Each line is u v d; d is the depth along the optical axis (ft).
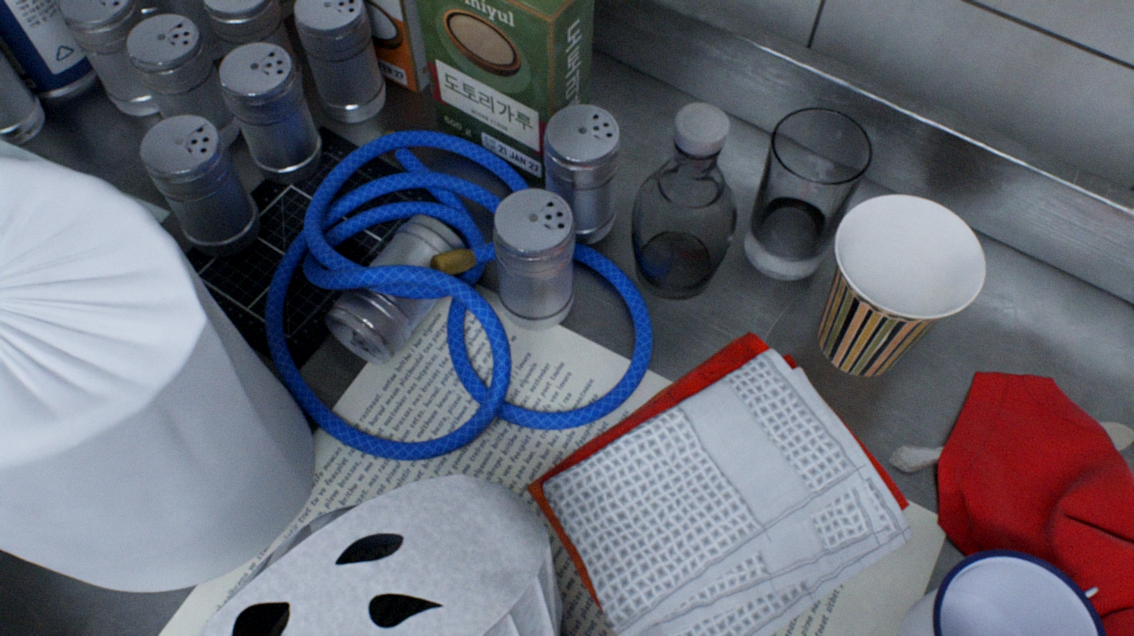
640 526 1.773
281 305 2.105
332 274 1.925
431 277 1.877
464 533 1.293
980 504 1.875
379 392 2.038
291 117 2.141
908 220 1.912
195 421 1.425
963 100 2.167
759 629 1.747
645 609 1.700
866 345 1.929
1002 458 1.947
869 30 2.168
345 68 2.260
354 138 2.403
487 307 1.903
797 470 1.834
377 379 2.054
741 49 2.260
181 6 2.362
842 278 1.840
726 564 1.748
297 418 1.898
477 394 1.997
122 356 1.325
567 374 2.065
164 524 1.541
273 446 1.699
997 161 2.080
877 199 1.880
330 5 2.183
